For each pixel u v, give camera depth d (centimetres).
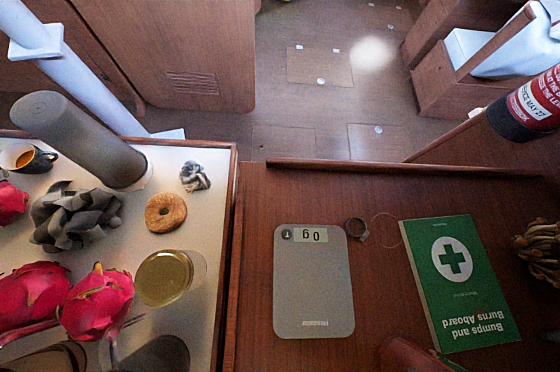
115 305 31.2
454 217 37.4
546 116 38.4
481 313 32.2
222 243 39.8
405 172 40.0
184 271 29.7
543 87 37.5
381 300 32.7
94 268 32.4
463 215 37.7
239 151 144.6
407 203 38.9
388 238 36.2
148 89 131.7
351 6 214.1
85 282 30.9
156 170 45.7
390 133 162.6
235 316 27.9
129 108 148.0
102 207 40.1
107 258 38.9
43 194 41.8
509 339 31.3
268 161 36.2
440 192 40.4
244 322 29.9
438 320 31.3
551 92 36.5
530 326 33.5
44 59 61.7
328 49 188.7
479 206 40.2
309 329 28.9
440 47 150.1
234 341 27.1
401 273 34.4
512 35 106.9
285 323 28.8
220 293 36.8
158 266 29.6
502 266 36.5
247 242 33.8
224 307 39.1
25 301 29.2
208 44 102.6
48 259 38.0
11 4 51.6
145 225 41.6
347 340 30.4
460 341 30.6
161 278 29.2
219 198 44.9
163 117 148.1
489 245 37.6
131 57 109.9
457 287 33.2
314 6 208.2
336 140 155.5
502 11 142.8
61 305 33.4
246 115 155.5
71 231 33.9
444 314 31.7
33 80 133.8
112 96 85.8
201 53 107.3
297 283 30.7
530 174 40.8
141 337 35.4
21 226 39.4
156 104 145.2
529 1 104.0
